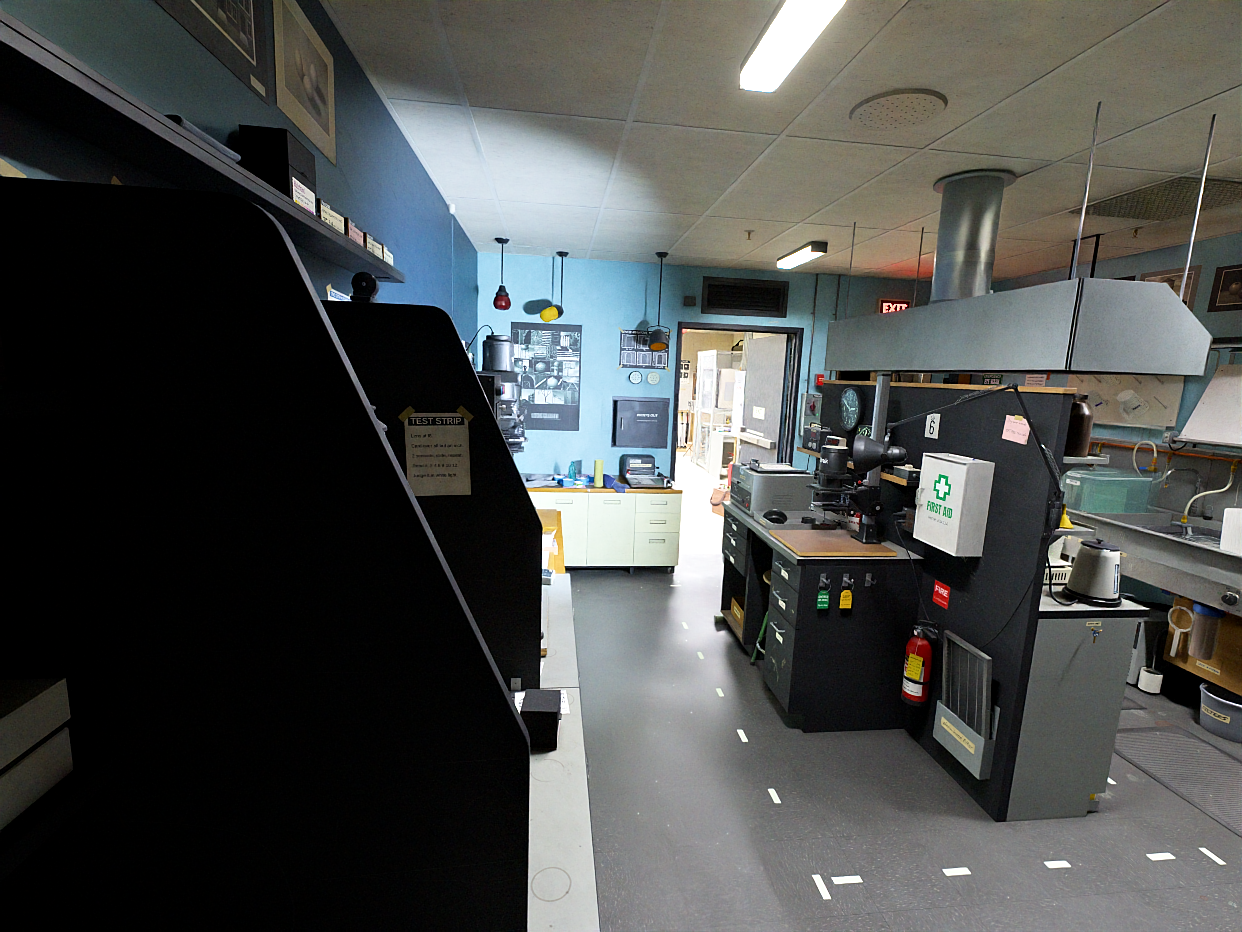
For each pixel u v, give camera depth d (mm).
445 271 3445
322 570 527
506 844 595
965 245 2683
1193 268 3650
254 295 484
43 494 489
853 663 2742
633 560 4775
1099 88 1862
